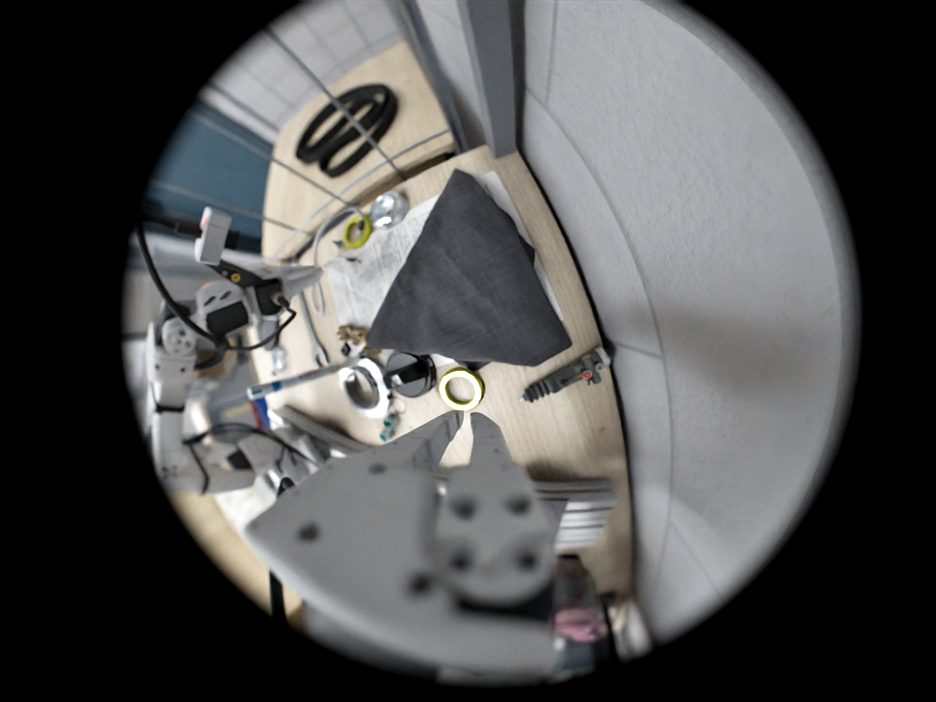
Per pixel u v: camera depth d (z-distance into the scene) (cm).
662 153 5.5
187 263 43.2
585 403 20.9
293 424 22.7
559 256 20.8
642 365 14.5
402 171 29.5
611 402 20.5
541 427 21.7
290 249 32.6
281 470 16.1
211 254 5.5
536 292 20.8
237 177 45.8
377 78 29.0
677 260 7.6
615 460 20.5
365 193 30.4
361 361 23.0
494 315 21.1
